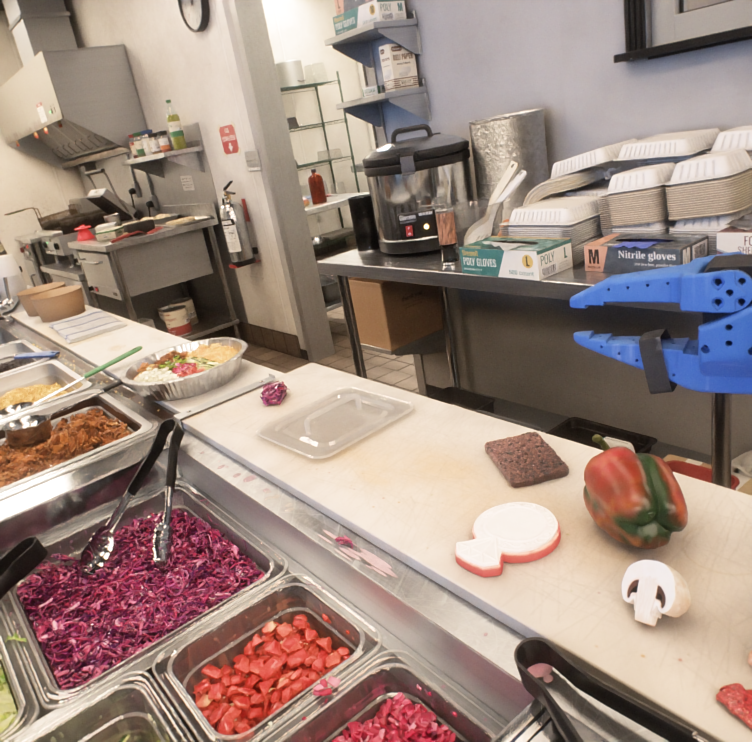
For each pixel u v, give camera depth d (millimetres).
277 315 4263
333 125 7458
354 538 670
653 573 480
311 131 7299
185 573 767
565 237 1740
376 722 559
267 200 3853
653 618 470
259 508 776
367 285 2774
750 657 430
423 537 627
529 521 601
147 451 965
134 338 1611
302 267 3919
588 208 1787
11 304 2171
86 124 4588
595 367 2427
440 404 904
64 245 5169
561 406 2624
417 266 2081
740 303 315
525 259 1683
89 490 907
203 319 4794
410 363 3769
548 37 2116
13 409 1324
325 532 688
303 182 7346
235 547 810
